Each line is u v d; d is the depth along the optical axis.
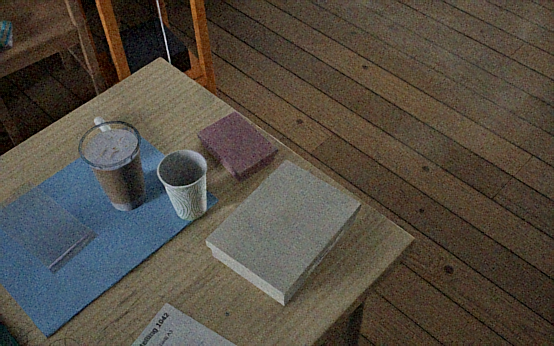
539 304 1.918
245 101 2.499
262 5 2.903
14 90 2.557
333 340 1.852
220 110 1.236
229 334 0.935
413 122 2.414
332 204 1.024
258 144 1.130
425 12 2.854
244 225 1.000
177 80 1.293
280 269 0.948
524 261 2.015
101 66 2.419
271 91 2.534
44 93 2.543
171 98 1.259
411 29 2.777
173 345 0.924
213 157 1.158
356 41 2.728
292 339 0.929
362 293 0.977
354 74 2.593
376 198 2.184
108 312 0.960
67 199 1.094
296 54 2.678
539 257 2.024
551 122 2.405
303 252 0.966
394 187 2.213
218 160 1.150
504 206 2.155
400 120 2.422
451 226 2.105
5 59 2.006
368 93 2.520
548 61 2.629
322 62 2.643
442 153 2.312
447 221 2.118
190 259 1.019
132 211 1.076
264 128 2.404
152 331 0.938
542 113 2.436
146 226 1.056
